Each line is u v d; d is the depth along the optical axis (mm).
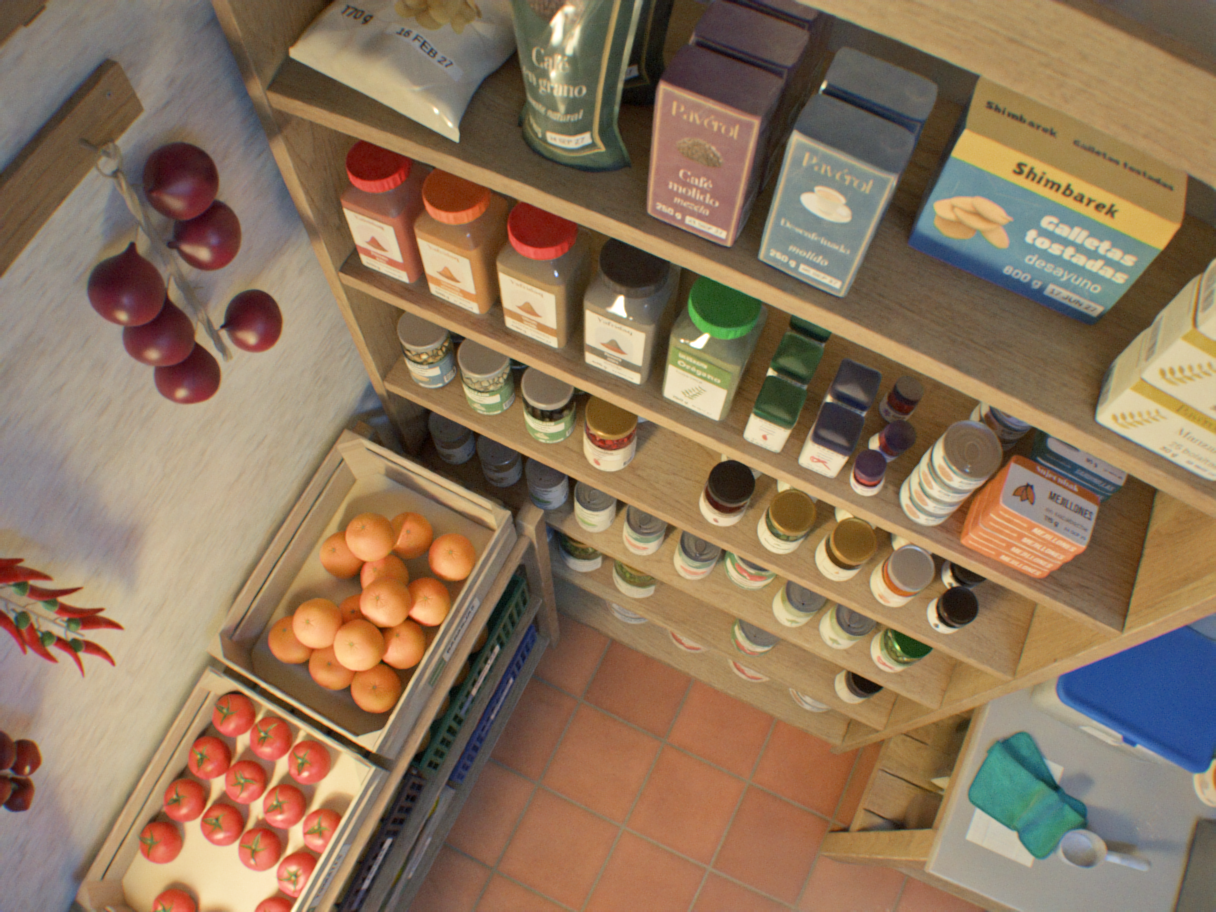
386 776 1300
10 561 762
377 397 1526
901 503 1018
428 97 764
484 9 788
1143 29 408
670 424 1061
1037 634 1232
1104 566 996
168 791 1249
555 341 1053
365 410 1503
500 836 2151
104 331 832
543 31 641
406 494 1485
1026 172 635
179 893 1201
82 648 917
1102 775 1382
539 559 1580
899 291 750
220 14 739
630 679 2307
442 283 1055
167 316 825
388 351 1374
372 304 1255
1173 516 958
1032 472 909
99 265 749
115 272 742
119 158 691
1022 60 452
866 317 739
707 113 630
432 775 1701
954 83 828
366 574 1365
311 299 1185
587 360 1055
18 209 644
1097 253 667
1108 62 425
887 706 1838
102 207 756
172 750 1244
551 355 1082
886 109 623
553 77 674
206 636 1297
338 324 1287
